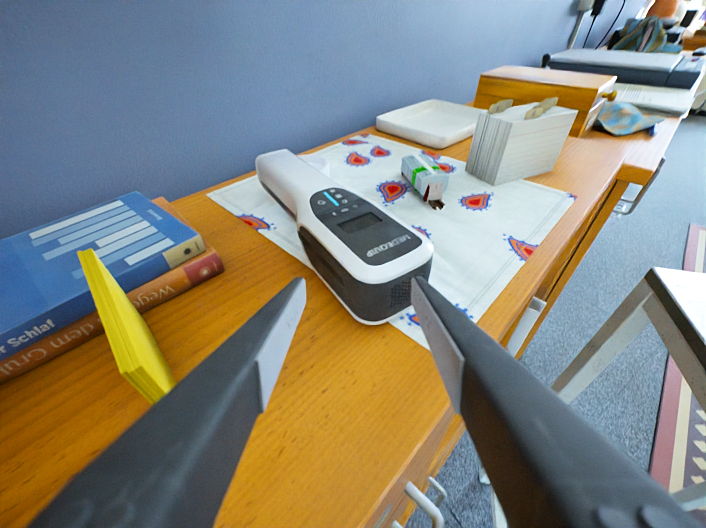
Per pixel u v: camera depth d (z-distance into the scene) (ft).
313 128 1.636
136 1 0.942
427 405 0.596
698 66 2.818
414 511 2.543
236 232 1.046
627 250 5.013
